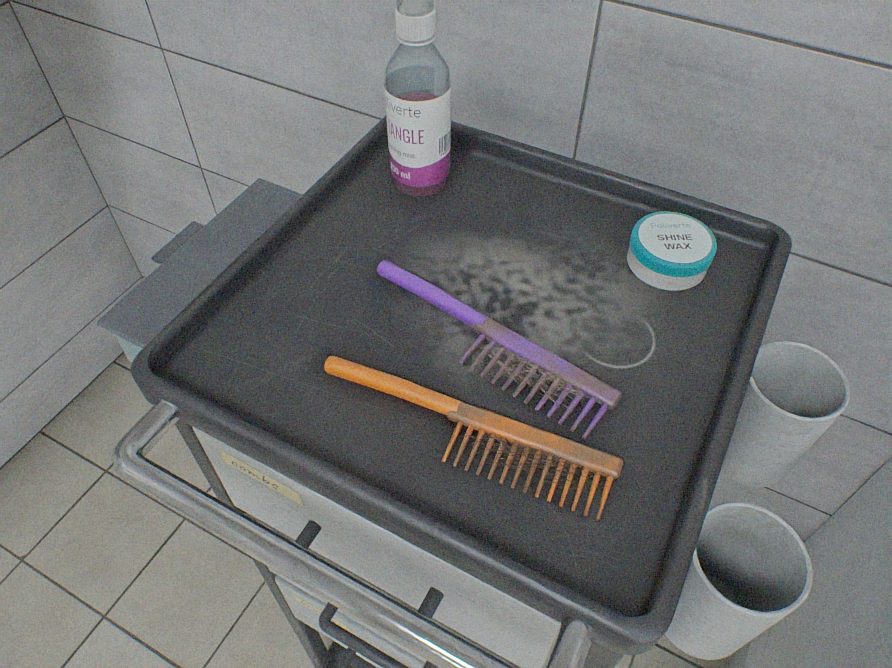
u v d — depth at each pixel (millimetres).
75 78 1090
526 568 357
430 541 375
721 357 470
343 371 448
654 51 612
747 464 539
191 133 1040
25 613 1175
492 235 547
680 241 505
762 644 989
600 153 714
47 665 1122
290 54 829
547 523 394
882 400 757
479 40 690
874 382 745
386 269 505
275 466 416
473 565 368
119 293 1456
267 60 855
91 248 1346
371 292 508
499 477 413
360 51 774
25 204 1183
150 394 438
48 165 1195
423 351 473
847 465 852
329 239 544
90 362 1456
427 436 430
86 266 1351
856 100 559
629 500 403
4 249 1180
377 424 436
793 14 538
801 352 521
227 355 471
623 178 561
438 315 494
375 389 453
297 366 465
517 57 683
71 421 1420
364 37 757
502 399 448
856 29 524
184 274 622
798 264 690
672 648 1142
